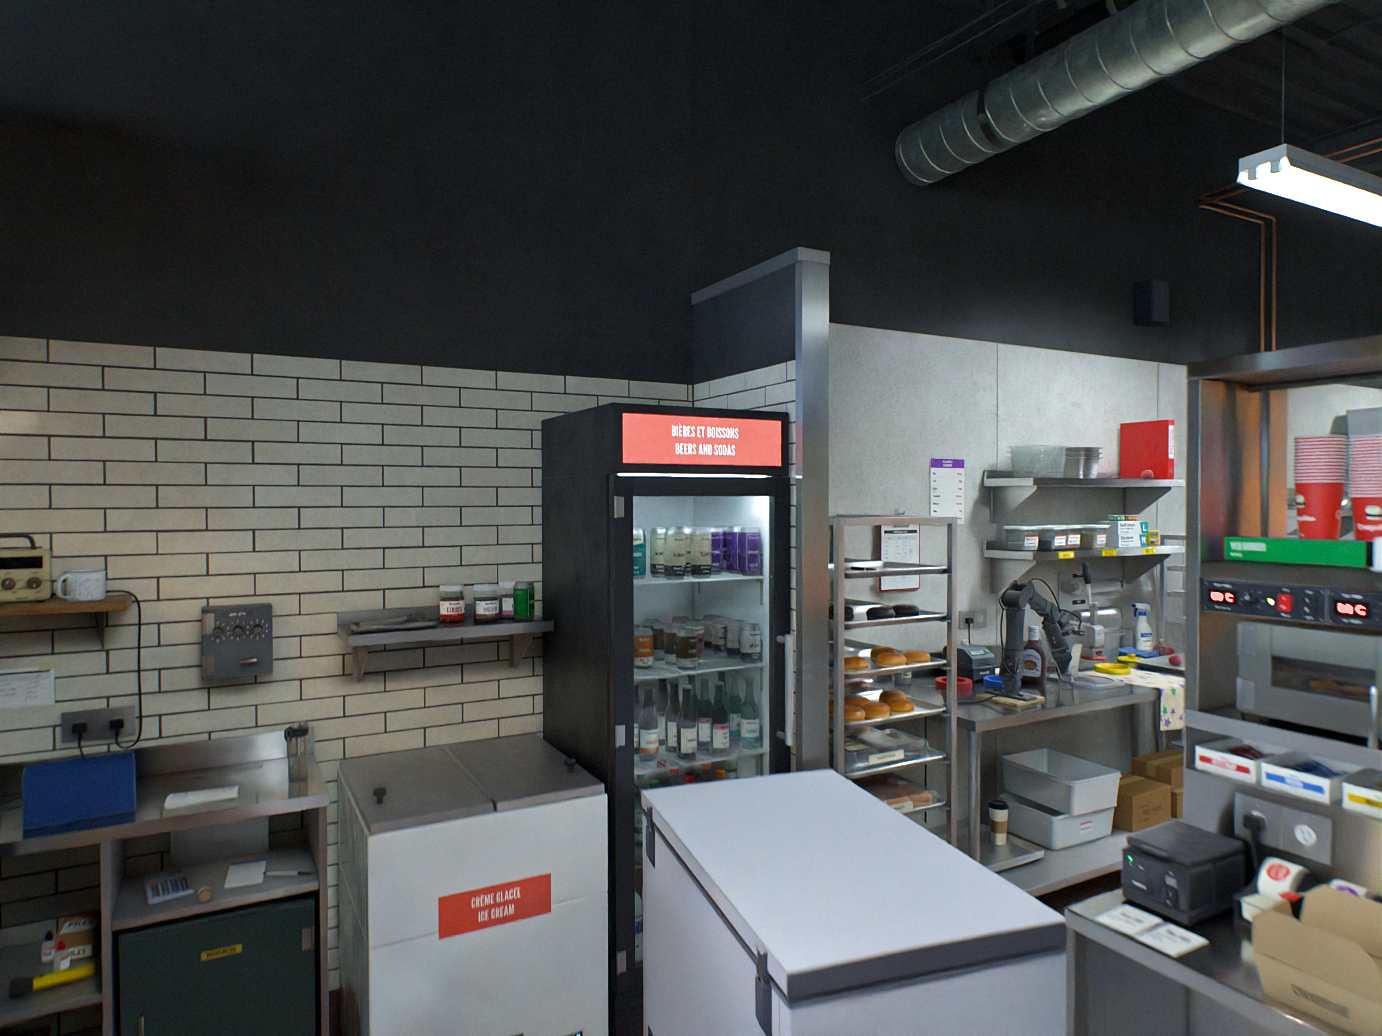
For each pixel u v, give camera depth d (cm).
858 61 364.2
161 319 245.3
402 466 278.0
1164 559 434.6
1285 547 168.7
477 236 288.1
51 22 232.2
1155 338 463.9
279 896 226.7
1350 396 563.2
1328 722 158.0
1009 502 397.1
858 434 367.2
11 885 230.9
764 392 286.0
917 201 381.2
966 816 401.2
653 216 319.3
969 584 400.0
